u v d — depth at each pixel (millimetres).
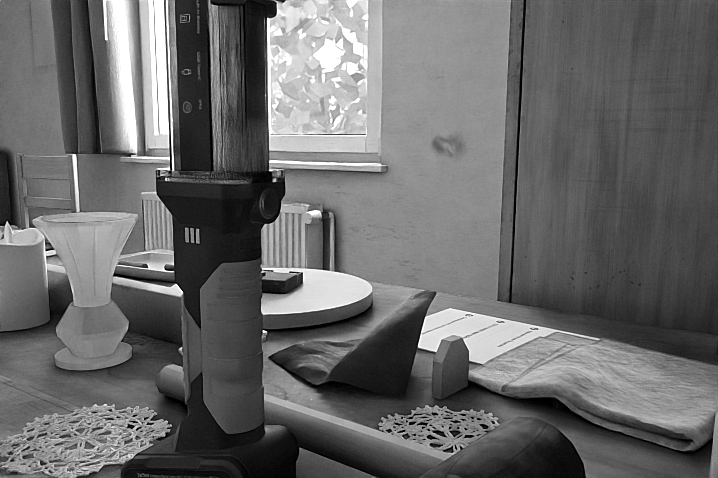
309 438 381
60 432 431
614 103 748
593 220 779
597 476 387
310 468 393
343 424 375
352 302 720
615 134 752
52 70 3516
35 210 3803
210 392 325
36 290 682
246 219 306
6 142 3889
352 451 359
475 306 787
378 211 2426
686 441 421
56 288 733
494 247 2178
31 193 3803
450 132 2215
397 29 2279
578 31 761
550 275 819
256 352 327
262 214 305
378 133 2454
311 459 404
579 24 759
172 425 451
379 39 2398
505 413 476
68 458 397
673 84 711
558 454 313
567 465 313
